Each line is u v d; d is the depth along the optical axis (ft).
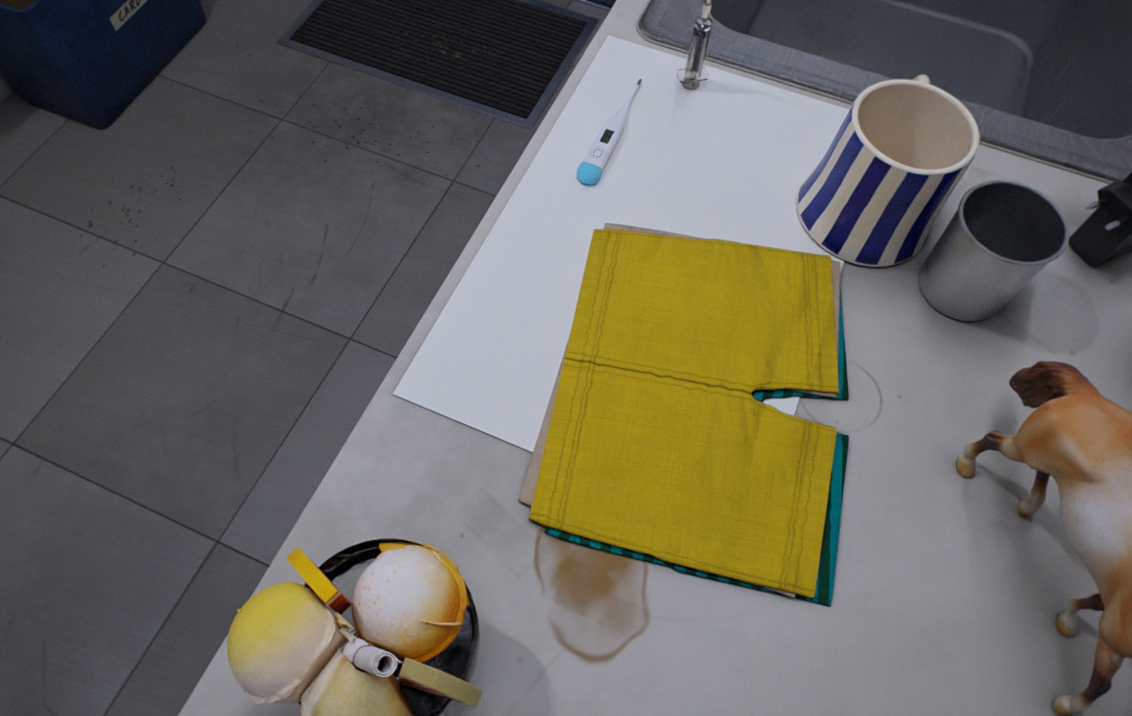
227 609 4.440
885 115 1.948
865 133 2.001
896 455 1.754
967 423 1.794
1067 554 1.655
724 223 2.046
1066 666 1.550
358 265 5.563
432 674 1.181
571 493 1.675
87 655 4.313
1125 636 1.288
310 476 4.819
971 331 1.909
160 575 4.522
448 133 6.159
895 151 2.038
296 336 5.282
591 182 2.081
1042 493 1.616
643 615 1.582
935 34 3.625
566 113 2.220
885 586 1.618
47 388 5.072
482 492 1.697
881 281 1.974
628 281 1.930
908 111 1.925
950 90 3.456
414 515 1.671
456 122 6.216
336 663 1.197
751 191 2.098
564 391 1.788
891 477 1.729
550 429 1.745
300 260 5.574
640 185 2.101
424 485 1.702
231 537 4.634
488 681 1.519
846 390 1.819
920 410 1.807
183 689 4.241
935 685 1.530
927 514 1.691
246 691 1.211
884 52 3.562
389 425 1.767
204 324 5.312
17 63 5.707
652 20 2.396
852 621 1.584
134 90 6.219
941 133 1.906
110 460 4.846
